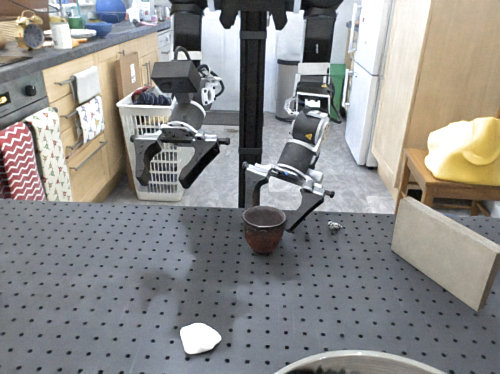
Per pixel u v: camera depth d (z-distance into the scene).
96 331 0.550
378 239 0.769
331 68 3.886
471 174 1.709
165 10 3.852
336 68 3.885
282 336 0.548
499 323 0.577
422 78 2.068
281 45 4.026
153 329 0.555
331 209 2.412
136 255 0.708
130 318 0.573
